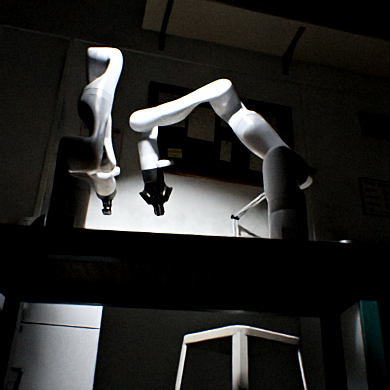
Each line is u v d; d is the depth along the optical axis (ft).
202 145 7.866
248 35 8.783
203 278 3.700
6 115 7.323
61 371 4.339
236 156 7.925
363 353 5.160
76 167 3.945
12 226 3.011
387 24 9.125
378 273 3.029
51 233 3.002
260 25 8.561
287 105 8.742
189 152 7.746
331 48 8.987
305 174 4.020
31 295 4.019
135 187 7.285
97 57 4.826
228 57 8.935
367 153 8.671
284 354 6.496
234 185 7.711
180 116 5.287
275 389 6.261
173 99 8.148
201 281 3.772
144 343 6.138
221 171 7.726
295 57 9.234
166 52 8.637
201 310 4.098
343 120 8.897
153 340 6.180
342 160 8.463
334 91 9.180
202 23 8.575
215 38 8.882
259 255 3.002
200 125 8.035
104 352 5.978
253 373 6.287
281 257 3.002
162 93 8.151
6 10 8.223
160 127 7.833
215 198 7.522
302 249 3.035
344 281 3.622
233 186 7.698
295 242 3.046
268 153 4.063
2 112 7.330
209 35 8.822
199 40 8.945
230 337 4.371
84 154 3.894
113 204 7.076
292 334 6.649
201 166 7.680
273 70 9.054
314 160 8.318
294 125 8.567
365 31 9.432
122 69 8.234
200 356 6.227
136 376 5.940
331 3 10.301
